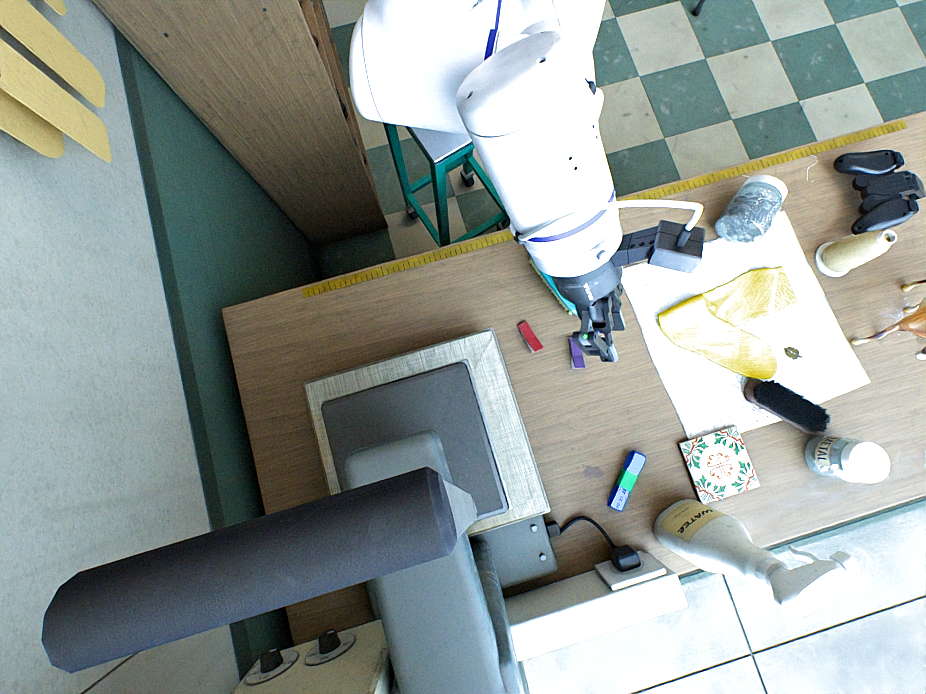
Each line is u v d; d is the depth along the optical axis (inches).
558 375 30.13
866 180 30.75
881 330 30.59
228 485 27.02
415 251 68.64
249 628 24.97
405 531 4.92
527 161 13.50
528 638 24.10
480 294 31.05
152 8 28.49
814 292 31.00
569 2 27.33
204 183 36.17
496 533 27.05
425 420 20.83
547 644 24.05
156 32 30.03
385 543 4.91
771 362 30.13
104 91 23.80
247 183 46.69
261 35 32.42
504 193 15.12
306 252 63.27
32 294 17.46
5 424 14.99
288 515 5.26
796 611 17.45
